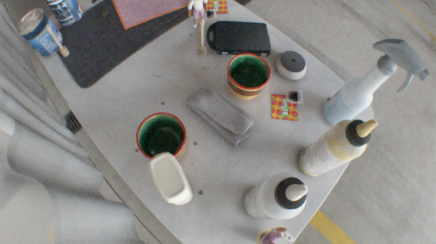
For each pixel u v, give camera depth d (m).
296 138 0.498
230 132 0.470
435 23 2.049
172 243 1.034
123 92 0.510
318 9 1.782
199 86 0.530
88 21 0.589
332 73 0.579
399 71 1.606
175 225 0.410
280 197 0.266
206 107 0.466
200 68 0.550
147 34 0.577
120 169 0.442
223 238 0.408
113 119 0.482
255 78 0.531
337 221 1.126
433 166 1.295
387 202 1.179
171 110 0.501
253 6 1.710
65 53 0.527
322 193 0.454
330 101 0.494
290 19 1.687
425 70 0.277
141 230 1.043
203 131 0.488
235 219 0.424
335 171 0.475
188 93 0.521
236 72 0.530
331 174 0.472
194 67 0.550
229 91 0.531
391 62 0.320
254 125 0.503
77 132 1.209
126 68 0.536
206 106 0.466
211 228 0.414
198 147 0.474
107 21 0.591
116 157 0.451
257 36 0.572
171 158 0.315
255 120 0.507
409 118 1.432
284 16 1.695
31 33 0.440
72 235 0.461
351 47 1.639
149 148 0.446
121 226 0.814
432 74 1.660
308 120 0.518
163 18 0.604
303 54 0.595
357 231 1.107
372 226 1.119
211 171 0.457
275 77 0.557
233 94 0.527
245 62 0.516
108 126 0.475
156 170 0.308
